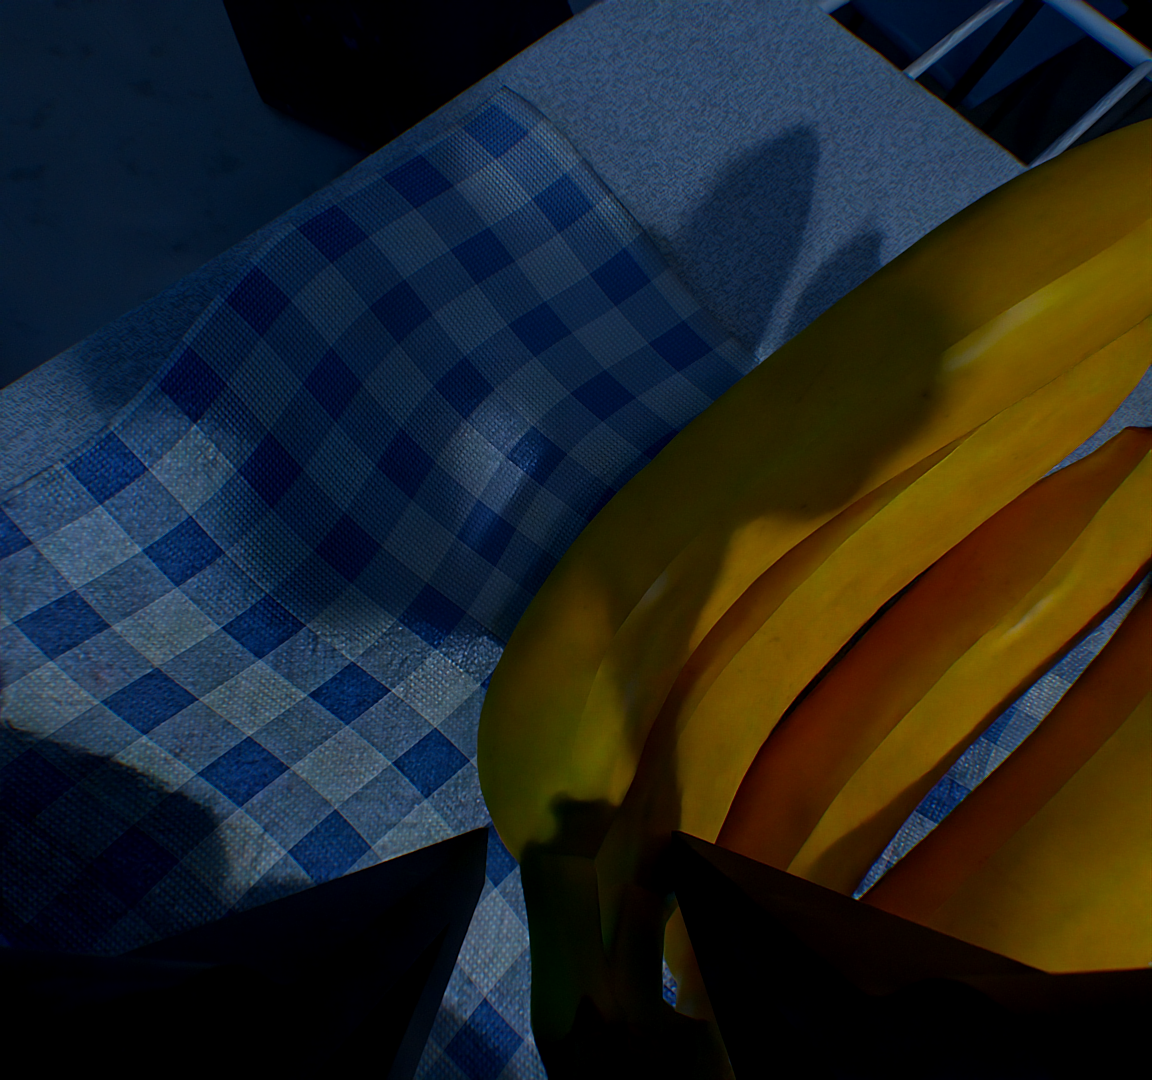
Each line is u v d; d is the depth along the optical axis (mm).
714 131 178
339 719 136
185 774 131
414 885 65
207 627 136
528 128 168
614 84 176
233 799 131
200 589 138
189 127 320
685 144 176
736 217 174
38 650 132
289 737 135
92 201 307
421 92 329
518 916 135
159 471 140
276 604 139
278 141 325
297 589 140
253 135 324
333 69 326
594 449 156
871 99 186
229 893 128
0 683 130
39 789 126
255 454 144
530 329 159
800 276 173
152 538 138
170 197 312
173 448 142
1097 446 176
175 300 149
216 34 331
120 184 310
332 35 306
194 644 135
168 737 132
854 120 184
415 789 136
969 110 1310
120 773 129
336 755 135
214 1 334
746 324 169
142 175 312
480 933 133
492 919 134
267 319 150
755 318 169
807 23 188
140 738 131
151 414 142
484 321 158
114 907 125
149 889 126
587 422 157
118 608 135
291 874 130
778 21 187
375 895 62
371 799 135
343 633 140
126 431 141
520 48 343
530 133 167
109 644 133
